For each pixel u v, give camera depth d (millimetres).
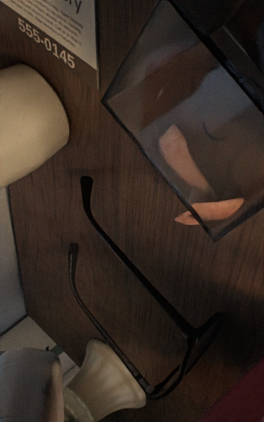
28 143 484
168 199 466
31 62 503
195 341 464
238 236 429
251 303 459
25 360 132
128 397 694
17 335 924
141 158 463
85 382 690
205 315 515
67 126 506
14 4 475
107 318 662
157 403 686
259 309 456
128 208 514
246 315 472
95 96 464
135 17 388
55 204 608
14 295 856
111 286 614
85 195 507
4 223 746
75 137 515
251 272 439
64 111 500
